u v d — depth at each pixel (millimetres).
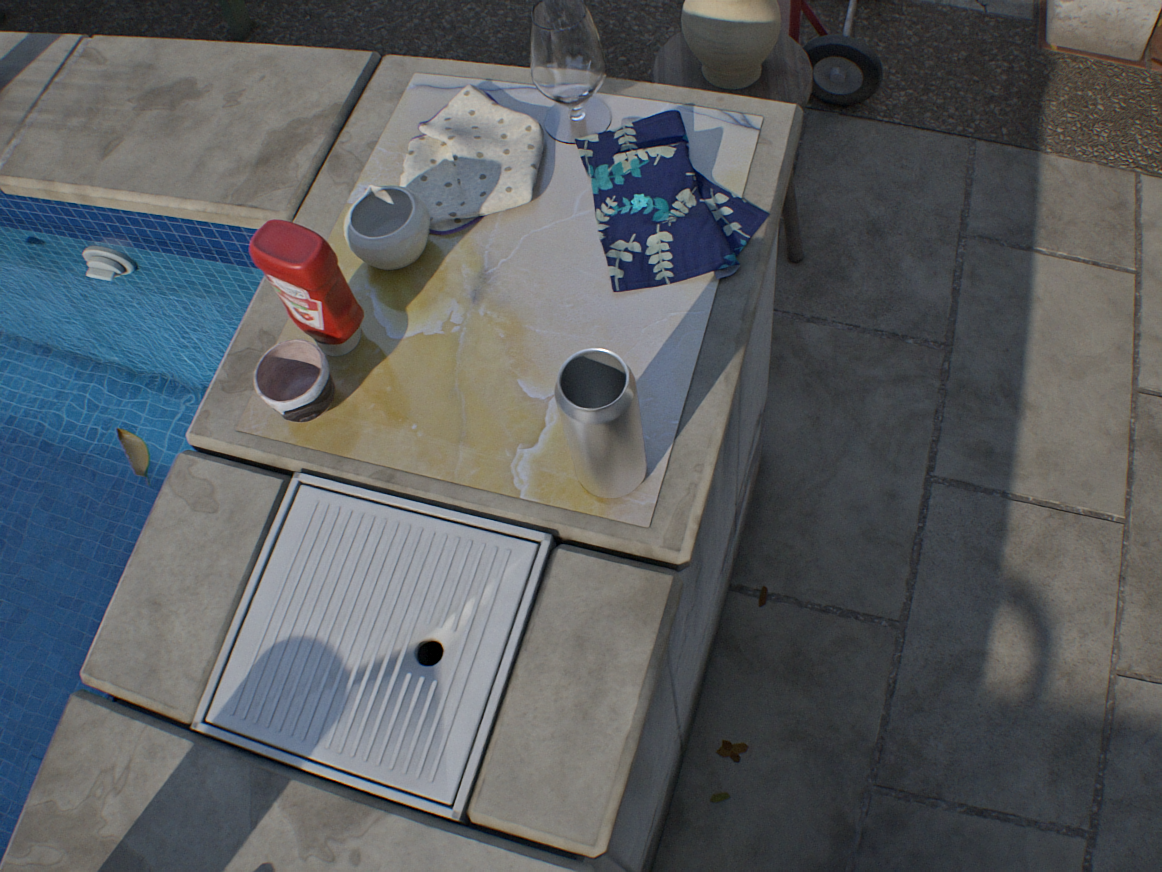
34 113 1347
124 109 1314
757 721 1734
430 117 1221
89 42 1398
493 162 1147
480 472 996
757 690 1759
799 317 2089
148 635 961
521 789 858
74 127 1313
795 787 1675
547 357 1046
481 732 883
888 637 1771
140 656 952
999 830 1594
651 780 1277
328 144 1234
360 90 1273
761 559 1866
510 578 947
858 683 1741
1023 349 1992
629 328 1050
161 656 950
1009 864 1567
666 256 1080
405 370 1059
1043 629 1737
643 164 1102
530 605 935
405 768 876
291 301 1001
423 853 841
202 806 878
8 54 1419
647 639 905
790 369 2035
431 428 1025
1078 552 1791
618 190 1110
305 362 1042
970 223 2144
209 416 1066
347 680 920
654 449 985
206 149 1253
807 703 1737
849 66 2220
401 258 1080
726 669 1783
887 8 2474
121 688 940
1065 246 2091
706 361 1024
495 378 1042
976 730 1675
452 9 2649
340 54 1301
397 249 1066
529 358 1048
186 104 1299
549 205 1135
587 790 851
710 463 980
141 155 1266
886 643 1766
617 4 2581
